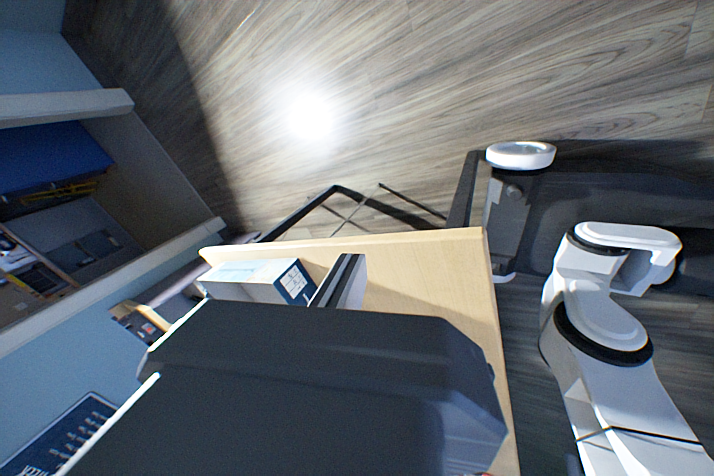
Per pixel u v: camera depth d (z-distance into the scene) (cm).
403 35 79.3
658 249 56.1
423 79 84.1
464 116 85.3
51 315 130.5
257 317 7.6
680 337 98.3
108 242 393.9
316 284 55.4
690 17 54.6
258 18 96.4
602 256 60.7
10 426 118.5
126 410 5.5
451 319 41.6
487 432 5.5
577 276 53.0
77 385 137.4
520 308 125.6
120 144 212.3
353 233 147.7
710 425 117.1
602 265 58.2
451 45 75.5
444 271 35.7
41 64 135.2
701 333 93.8
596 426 39.8
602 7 59.0
